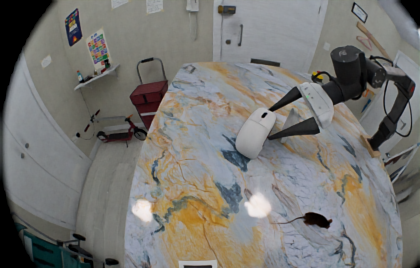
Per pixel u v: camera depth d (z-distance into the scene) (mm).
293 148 351
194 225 223
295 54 952
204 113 420
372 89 1074
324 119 191
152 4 486
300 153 341
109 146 1363
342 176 295
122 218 877
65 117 677
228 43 892
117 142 1412
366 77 130
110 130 1530
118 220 855
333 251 170
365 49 636
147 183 267
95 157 1232
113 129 1526
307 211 242
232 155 328
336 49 138
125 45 713
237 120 406
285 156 333
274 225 227
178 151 326
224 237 213
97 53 639
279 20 695
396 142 822
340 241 182
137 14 516
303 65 1041
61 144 640
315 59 956
